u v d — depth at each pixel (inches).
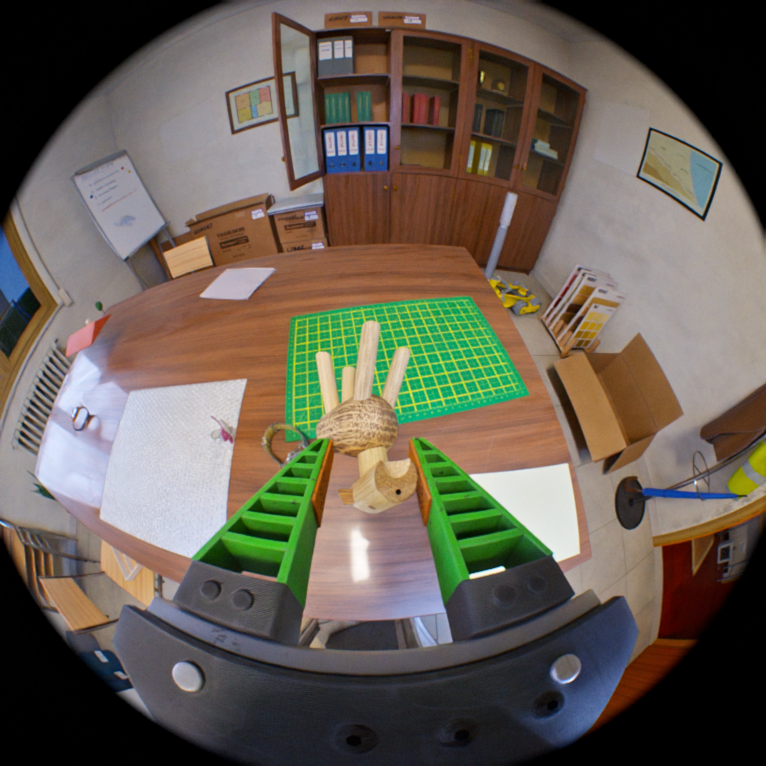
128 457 12.05
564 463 12.86
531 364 17.62
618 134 17.79
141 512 9.91
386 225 65.13
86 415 13.67
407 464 3.04
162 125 24.59
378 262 25.90
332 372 4.68
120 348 19.41
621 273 39.95
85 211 22.06
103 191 21.67
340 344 18.38
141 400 15.16
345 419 3.55
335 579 9.65
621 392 44.64
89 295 36.26
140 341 19.81
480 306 21.57
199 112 27.83
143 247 58.01
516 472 12.79
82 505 8.29
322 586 9.37
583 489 36.36
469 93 28.45
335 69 23.83
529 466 12.98
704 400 18.22
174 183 46.59
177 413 14.68
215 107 28.85
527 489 12.12
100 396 15.24
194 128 32.27
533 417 14.93
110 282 45.08
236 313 21.23
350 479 12.88
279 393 16.02
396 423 3.85
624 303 41.37
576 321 49.05
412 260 26.30
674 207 15.06
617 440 32.20
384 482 2.78
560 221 58.38
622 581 21.68
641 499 28.44
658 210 20.25
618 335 45.46
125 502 9.95
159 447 13.07
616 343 46.56
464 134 39.65
